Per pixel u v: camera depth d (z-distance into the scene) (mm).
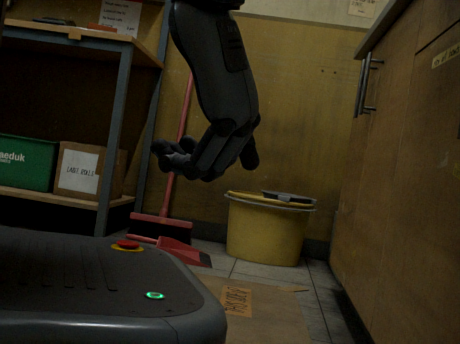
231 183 2501
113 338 442
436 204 772
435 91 870
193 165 417
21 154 2136
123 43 1968
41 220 2350
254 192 2490
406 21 1192
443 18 891
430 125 868
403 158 1017
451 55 811
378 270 1079
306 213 2172
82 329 437
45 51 2519
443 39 871
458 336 614
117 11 2551
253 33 2488
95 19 2563
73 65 2575
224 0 379
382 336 963
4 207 2552
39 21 2384
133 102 2546
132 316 471
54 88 2584
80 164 2106
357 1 2439
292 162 2472
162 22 2492
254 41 2488
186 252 2112
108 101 2558
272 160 2482
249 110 413
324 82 2457
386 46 1400
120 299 515
